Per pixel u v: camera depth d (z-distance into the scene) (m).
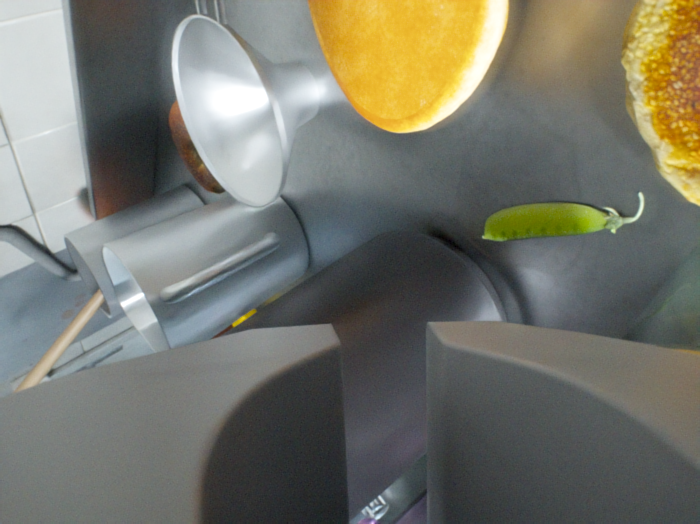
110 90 0.501
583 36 0.206
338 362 0.060
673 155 0.172
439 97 0.208
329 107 0.352
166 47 0.496
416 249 0.303
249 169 0.376
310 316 0.263
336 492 0.061
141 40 0.470
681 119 0.167
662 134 0.172
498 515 0.052
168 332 0.380
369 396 0.244
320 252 0.454
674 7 0.156
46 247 0.723
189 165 0.525
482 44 0.187
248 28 0.379
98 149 0.569
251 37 0.382
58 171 0.591
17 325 0.865
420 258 0.296
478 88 0.256
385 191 0.349
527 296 0.296
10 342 0.906
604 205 0.234
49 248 0.725
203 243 0.405
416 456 0.272
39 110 0.491
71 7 0.392
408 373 0.256
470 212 0.300
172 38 0.478
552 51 0.219
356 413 0.239
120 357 1.504
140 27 0.455
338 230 0.415
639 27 0.165
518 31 0.227
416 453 0.269
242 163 0.380
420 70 0.211
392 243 0.312
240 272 0.416
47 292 0.834
